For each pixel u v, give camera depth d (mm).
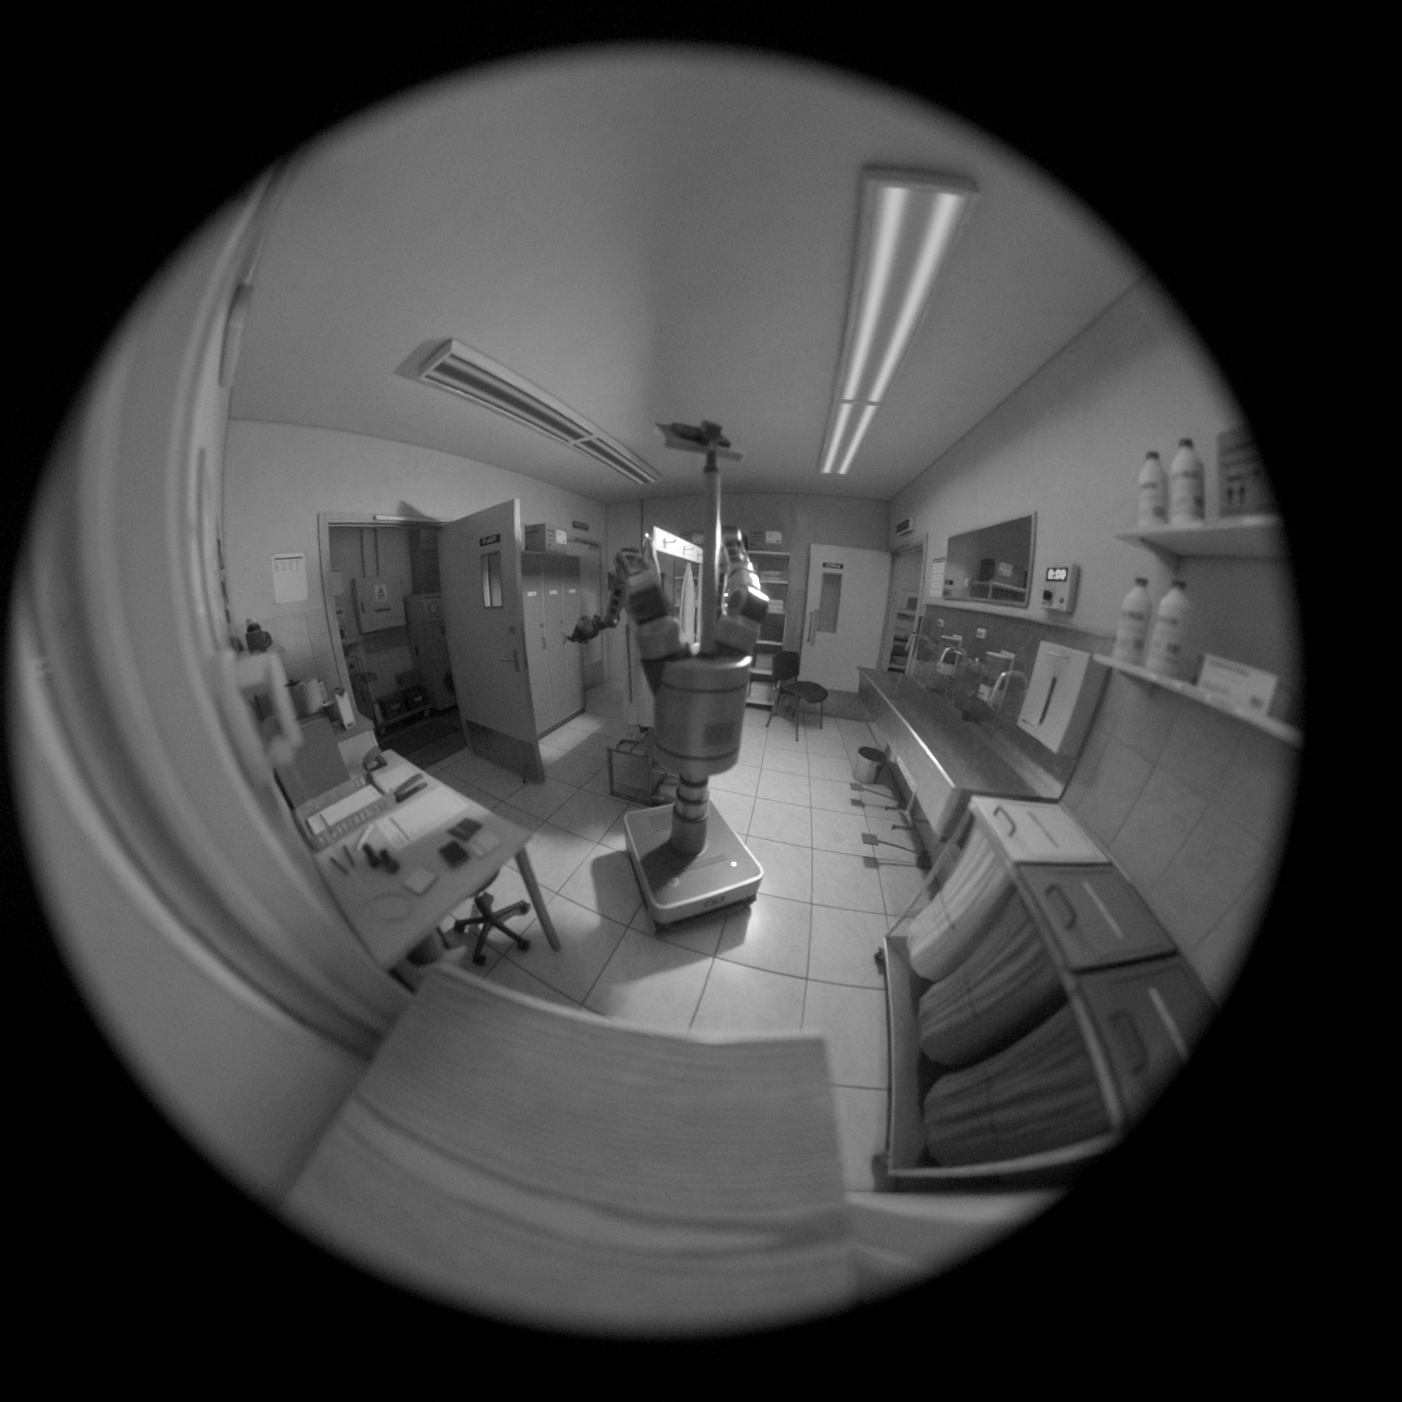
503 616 1935
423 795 983
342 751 1052
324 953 241
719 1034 358
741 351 983
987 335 399
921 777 1052
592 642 4375
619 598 1568
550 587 2775
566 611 3057
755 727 3302
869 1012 715
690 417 1691
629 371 1190
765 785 2302
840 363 890
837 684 3410
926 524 1869
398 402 1050
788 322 741
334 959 253
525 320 742
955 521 1425
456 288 486
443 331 677
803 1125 181
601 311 750
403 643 3224
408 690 3240
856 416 1269
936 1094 254
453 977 399
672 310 754
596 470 2718
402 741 2745
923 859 1343
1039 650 697
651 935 1186
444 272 401
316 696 1109
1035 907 314
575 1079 269
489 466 2245
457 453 1899
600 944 1130
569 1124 200
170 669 106
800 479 2647
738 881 1185
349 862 623
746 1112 217
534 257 443
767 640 3512
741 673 997
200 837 123
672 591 4022
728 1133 190
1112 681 408
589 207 286
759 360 1031
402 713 3037
